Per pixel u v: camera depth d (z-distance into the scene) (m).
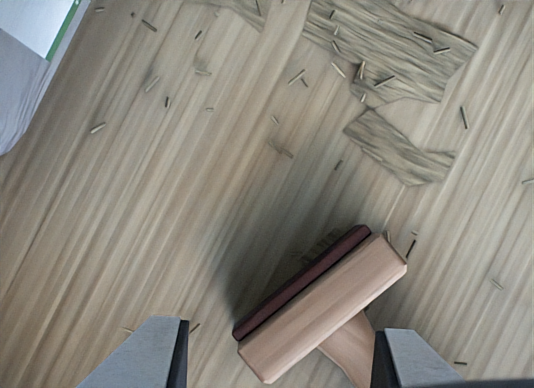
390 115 0.308
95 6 0.303
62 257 0.304
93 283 0.305
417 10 0.308
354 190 0.308
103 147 0.304
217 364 0.307
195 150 0.305
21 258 0.304
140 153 0.305
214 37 0.305
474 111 0.309
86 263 0.304
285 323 0.281
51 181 0.304
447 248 0.309
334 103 0.307
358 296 0.281
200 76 0.305
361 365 0.286
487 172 0.309
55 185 0.304
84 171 0.304
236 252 0.306
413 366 0.193
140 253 0.305
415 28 0.306
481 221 0.310
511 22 0.309
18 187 0.303
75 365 0.305
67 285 0.304
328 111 0.307
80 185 0.304
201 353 0.307
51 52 0.269
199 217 0.306
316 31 0.306
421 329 0.309
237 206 0.306
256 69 0.306
